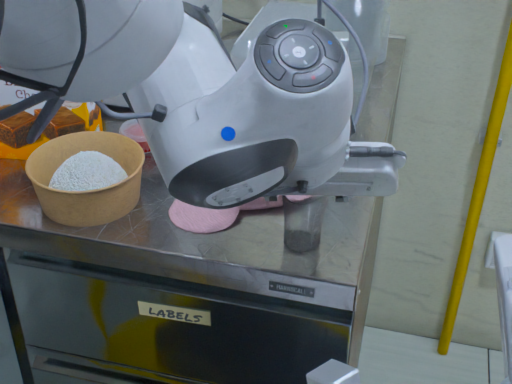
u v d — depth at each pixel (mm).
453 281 1663
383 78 1260
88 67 350
